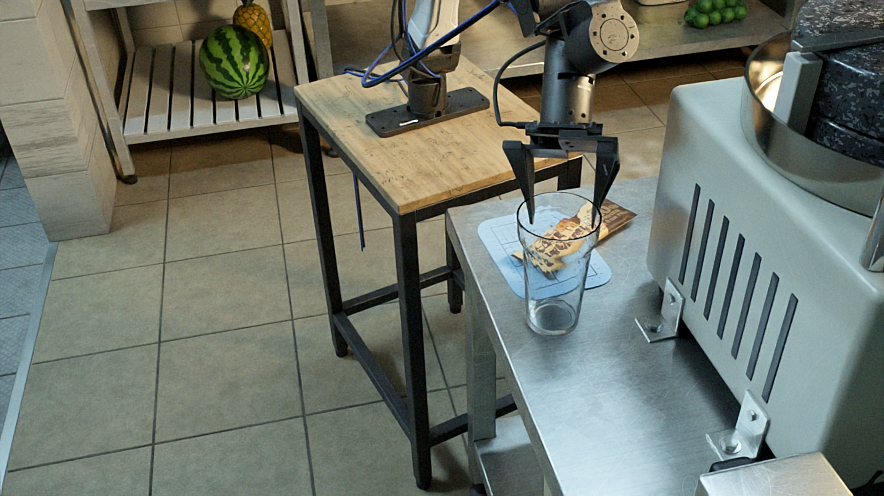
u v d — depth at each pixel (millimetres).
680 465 827
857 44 697
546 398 902
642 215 1163
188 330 1928
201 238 2211
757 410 807
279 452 1639
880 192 667
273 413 1720
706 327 894
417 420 1437
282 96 2492
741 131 805
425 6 1192
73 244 2209
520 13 920
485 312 1031
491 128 1324
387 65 1520
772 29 2608
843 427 702
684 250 914
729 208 806
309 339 1891
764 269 761
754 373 809
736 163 780
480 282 1060
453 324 1914
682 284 934
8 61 1920
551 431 866
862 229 675
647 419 875
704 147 835
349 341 1694
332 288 1720
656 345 961
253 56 2392
